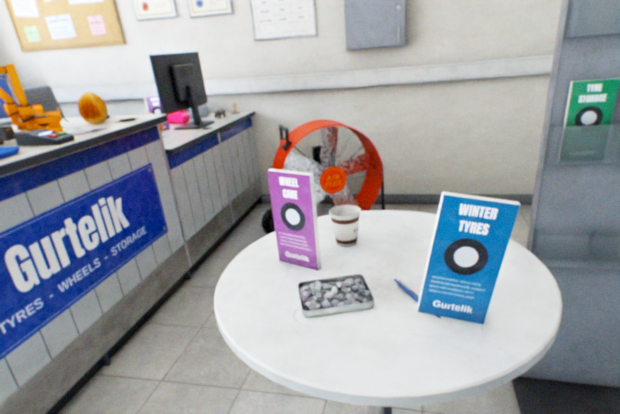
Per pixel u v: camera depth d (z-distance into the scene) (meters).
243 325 0.719
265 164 3.300
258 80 2.994
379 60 2.809
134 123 1.792
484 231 0.609
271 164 3.289
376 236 1.000
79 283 1.573
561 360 1.440
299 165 2.368
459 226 0.613
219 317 0.746
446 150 2.949
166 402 1.550
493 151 2.884
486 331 0.656
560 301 0.715
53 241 1.460
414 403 0.559
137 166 1.883
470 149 2.911
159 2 2.965
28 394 1.386
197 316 2.032
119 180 1.768
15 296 1.330
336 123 2.438
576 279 1.314
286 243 0.889
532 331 0.649
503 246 0.612
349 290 0.766
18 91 1.508
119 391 1.622
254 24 2.882
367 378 0.585
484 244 0.617
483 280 0.640
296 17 2.804
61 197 1.491
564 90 1.114
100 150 1.665
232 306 0.775
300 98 3.028
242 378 1.626
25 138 1.454
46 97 3.013
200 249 2.435
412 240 0.965
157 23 3.041
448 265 0.642
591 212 1.223
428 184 3.076
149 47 3.126
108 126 1.765
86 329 1.613
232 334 0.699
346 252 0.936
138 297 1.904
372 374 0.591
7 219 1.303
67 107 3.486
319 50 2.868
